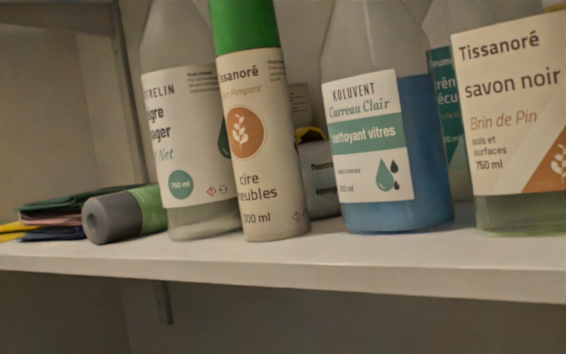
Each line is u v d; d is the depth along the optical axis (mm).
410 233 539
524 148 441
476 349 812
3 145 1207
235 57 603
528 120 437
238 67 603
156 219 803
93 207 769
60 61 1287
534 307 753
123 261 654
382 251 485
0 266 853
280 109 611
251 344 1092
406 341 881
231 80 607
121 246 738
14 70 1228
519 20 431
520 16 714
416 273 426
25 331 1211
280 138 609
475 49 453
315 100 924
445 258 430
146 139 1201
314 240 579
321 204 693
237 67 603
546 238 440
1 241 986
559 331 737
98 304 1307
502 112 447
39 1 1099
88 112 1318
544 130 432
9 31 1226
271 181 607
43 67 1264
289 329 1027
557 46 422
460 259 421
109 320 1320
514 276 381
